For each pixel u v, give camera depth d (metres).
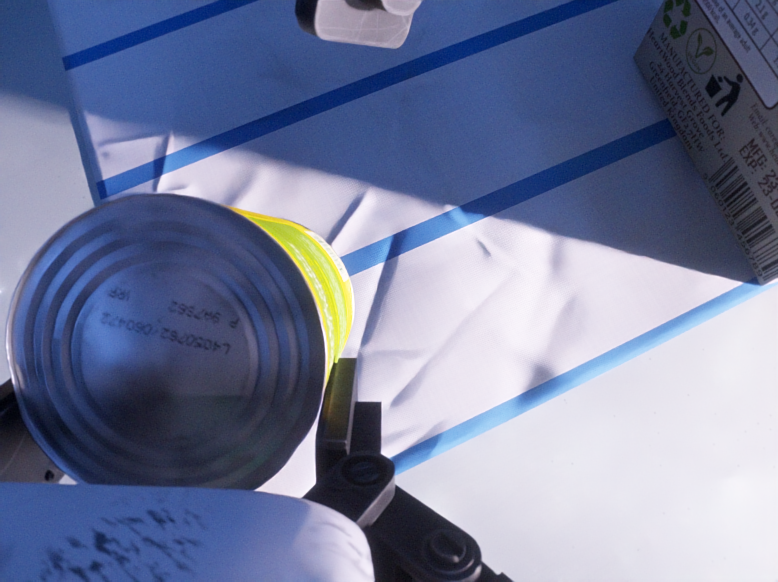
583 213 0.325
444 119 0.351
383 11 0.111
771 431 0.279
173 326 0.118
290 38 0.378
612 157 0.338
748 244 0.306
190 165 0.343
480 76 0.362
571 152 0.340
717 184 0.317
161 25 0.385
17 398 0.118
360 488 0.096
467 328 0.302
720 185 0.315
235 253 0.117
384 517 0.096
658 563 0.259
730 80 0.284
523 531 0.266
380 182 0.335
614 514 0.267
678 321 0.300
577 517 0.267
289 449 0.122
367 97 0.358
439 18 0.381
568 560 0.261
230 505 0.072
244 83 0.365
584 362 0.293
